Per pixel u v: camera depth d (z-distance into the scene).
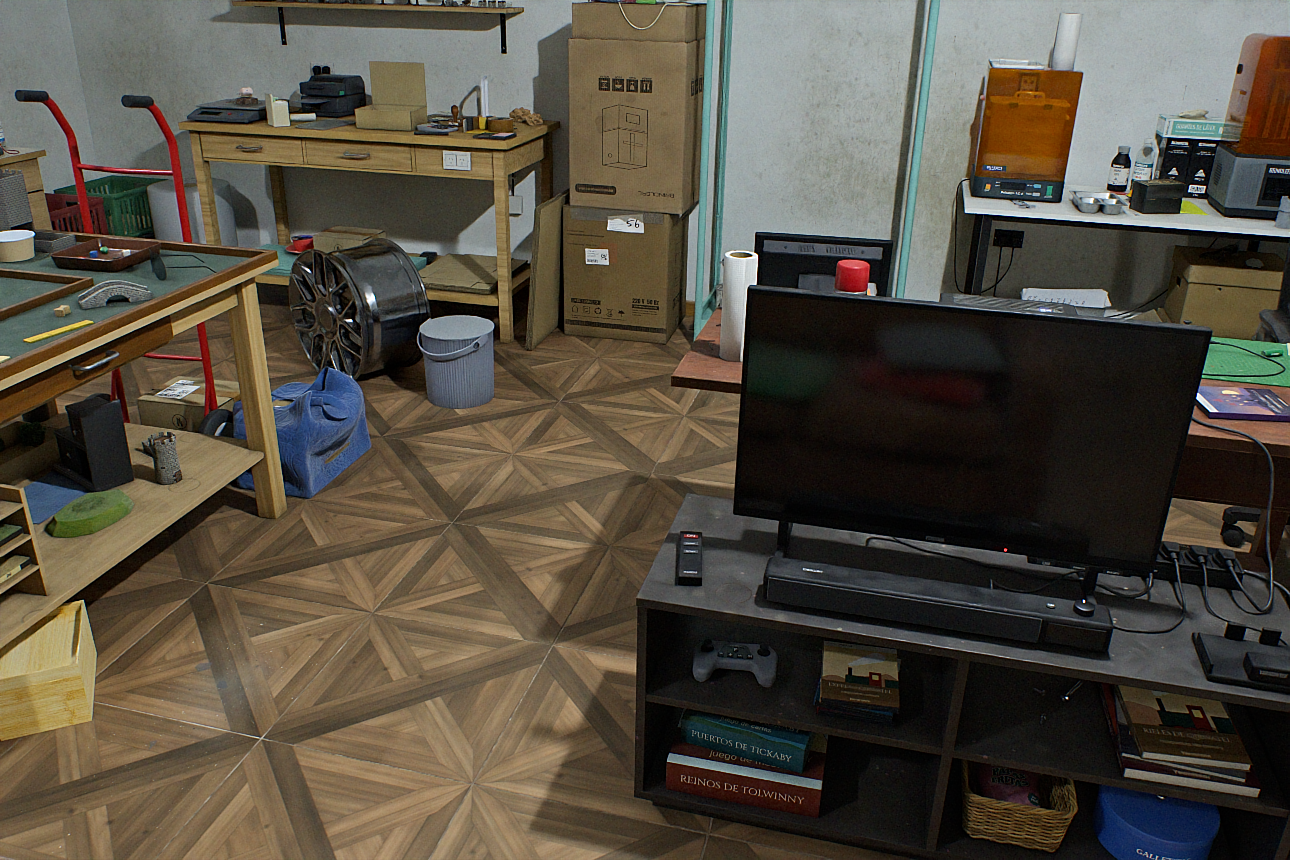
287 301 4.899
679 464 3.380
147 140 5.197
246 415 2.873
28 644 2.223
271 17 4.773
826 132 4.348
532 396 3.884
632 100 4.053
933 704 1.858
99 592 2.635
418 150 4.187
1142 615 1.752
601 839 1.925
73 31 5.062
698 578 1.804
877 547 1.943
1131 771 1.689
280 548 2.851
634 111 4.068
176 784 2.029
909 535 1.839
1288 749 1.666
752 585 1.816
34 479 2.729
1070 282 4.333
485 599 2.643
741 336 2.132
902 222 4.413
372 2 4.508
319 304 3.881
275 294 4.998
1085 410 1.678
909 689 1.896
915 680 1.920
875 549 1.936
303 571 2.747
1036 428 1.710
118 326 2.222
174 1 4.864
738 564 1.879
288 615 2.561
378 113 4.238
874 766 2.033
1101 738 1.782
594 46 4.014
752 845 1.918
